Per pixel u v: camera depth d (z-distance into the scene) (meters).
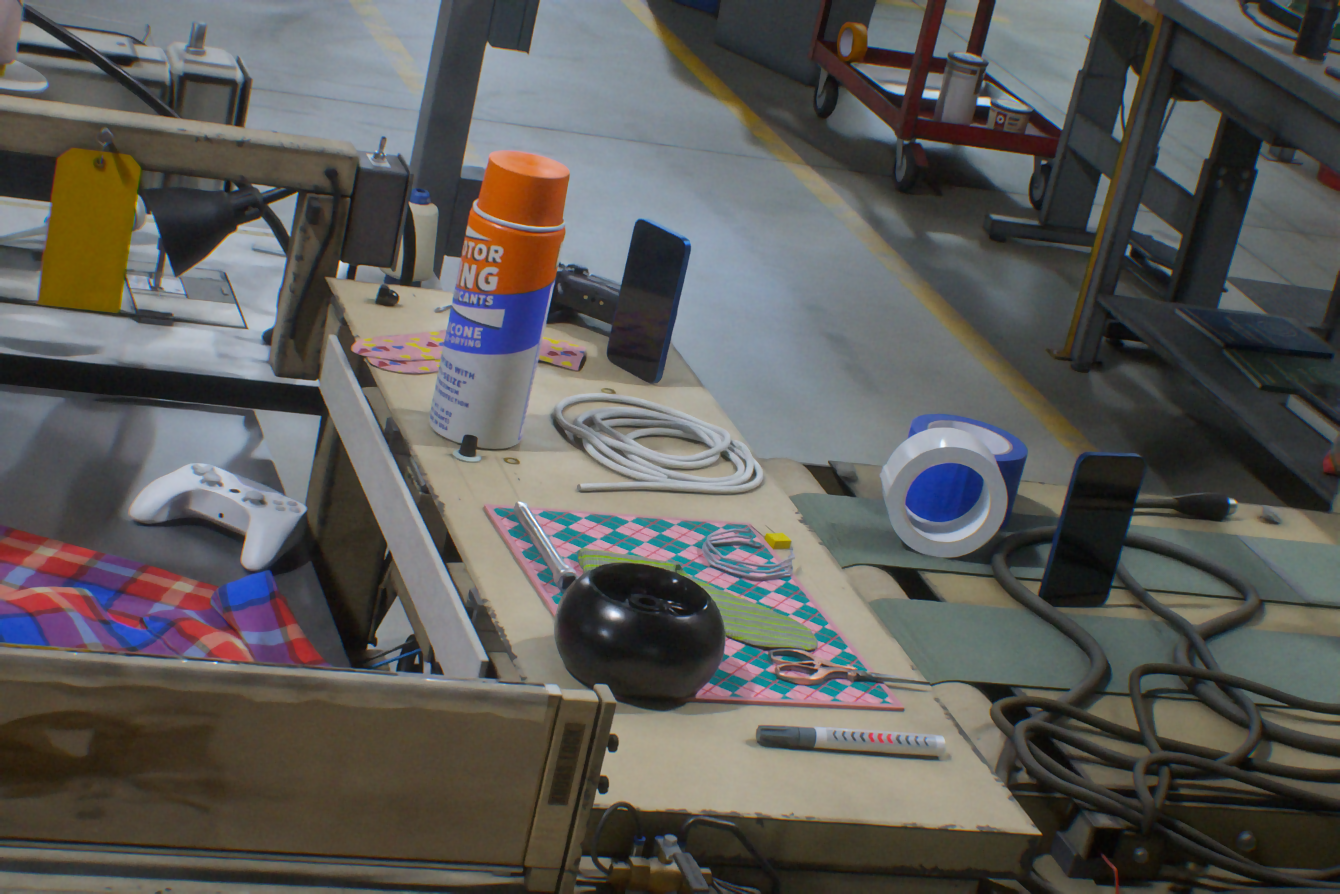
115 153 2.787
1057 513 2.833
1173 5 6.234
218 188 3.111
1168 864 2.302
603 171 7.276
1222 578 2.747
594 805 1.967
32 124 2.764
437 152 4.038
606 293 2.877
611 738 1.925
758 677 2.210
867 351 6.357
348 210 2.882
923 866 2.055
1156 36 6.379
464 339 2.511
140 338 3.040
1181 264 6.775
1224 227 6.758
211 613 2.486
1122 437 6.178
